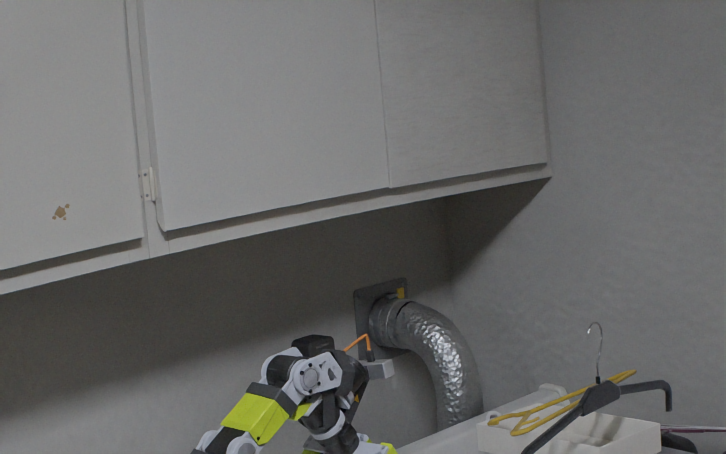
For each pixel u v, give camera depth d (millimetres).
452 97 2251
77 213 1700
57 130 1650
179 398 2310
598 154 2459
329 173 2050
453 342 2544
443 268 2813
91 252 1753
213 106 1846
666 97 2306
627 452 2048
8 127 1590
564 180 2538
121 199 1752
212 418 2378
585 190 2508
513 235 2674
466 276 2801
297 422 2547
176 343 2285
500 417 2225
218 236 1924
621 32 2329
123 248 1794
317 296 2534
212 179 1870
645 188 2405
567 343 2655
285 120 1959
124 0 1713
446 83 2233
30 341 2049
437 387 2569
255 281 2404
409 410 2799
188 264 2276
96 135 1700
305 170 2009
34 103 1613
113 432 2209
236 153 1896
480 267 2765
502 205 2671
